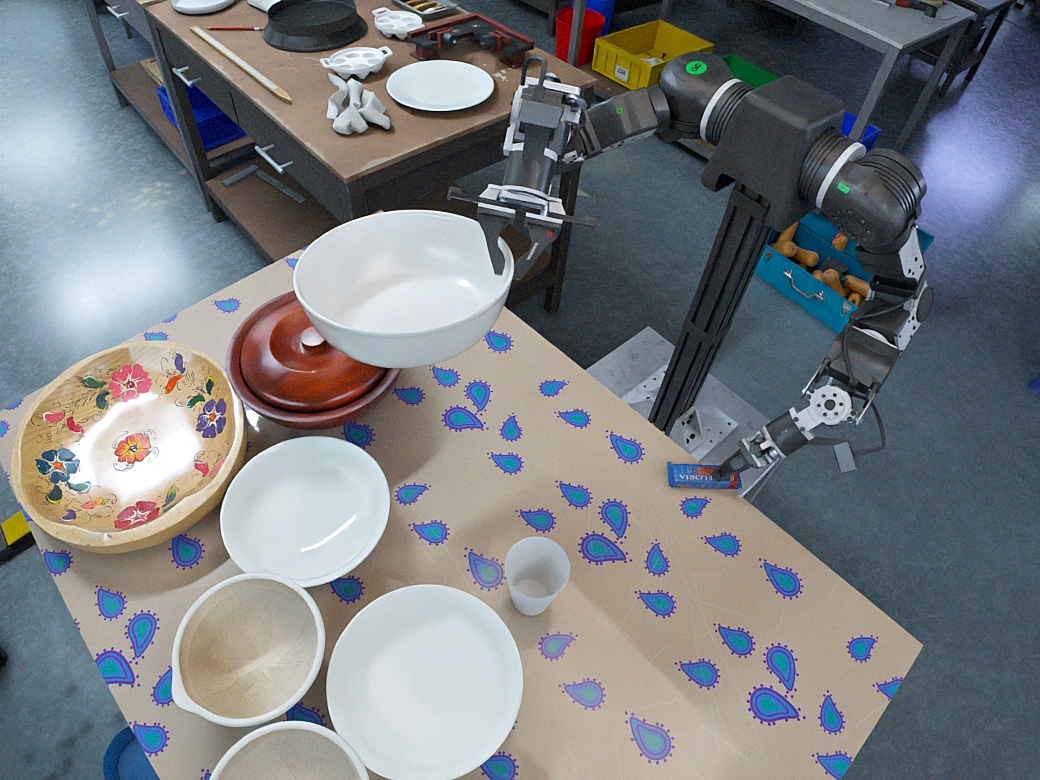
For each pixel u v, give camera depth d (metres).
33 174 2.680
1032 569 1.739
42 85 3.204
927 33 2.043
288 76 1.564
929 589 1.695
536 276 2.114
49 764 1.309
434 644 0.804
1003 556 1.764
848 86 3.600
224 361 1.087
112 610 0.813
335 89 1.528
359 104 1.404
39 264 2.316
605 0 3.589
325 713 0.757
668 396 1.311
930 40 2.110
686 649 0.830
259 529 0.880
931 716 1.481
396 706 0.756
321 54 1.646
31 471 0.876
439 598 0.805
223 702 0.723
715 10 4.183
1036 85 3.975
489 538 0.915
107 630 0.796
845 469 0.877
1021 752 1.421
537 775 0.728
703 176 0.934
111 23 3.713
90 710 1.393
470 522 0.929
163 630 0.804
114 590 0.831
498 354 1.128
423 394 1.066
